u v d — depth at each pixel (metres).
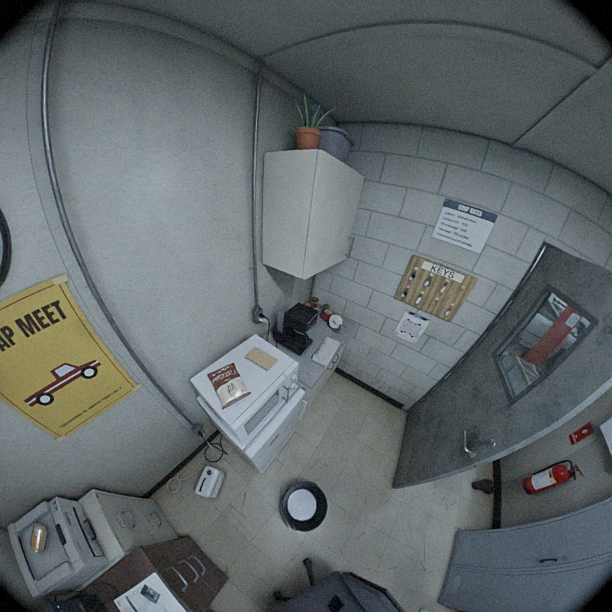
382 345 1.634
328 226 0.889
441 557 0.657
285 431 1.137
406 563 0.677
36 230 0.225
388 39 0.257
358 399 1.910
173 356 0.781
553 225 0.552
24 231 0.198
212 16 0.186
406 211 1.053
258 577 0.617
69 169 0.235
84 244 0.348
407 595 0.474
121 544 0.336
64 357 0.369
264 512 0.991
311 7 0.182
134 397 0.653
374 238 1.263
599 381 0.212
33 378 0.281
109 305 0.472
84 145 0.236
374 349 1.710
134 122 0.302
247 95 0.499
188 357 0.864
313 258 0.902
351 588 0.405
